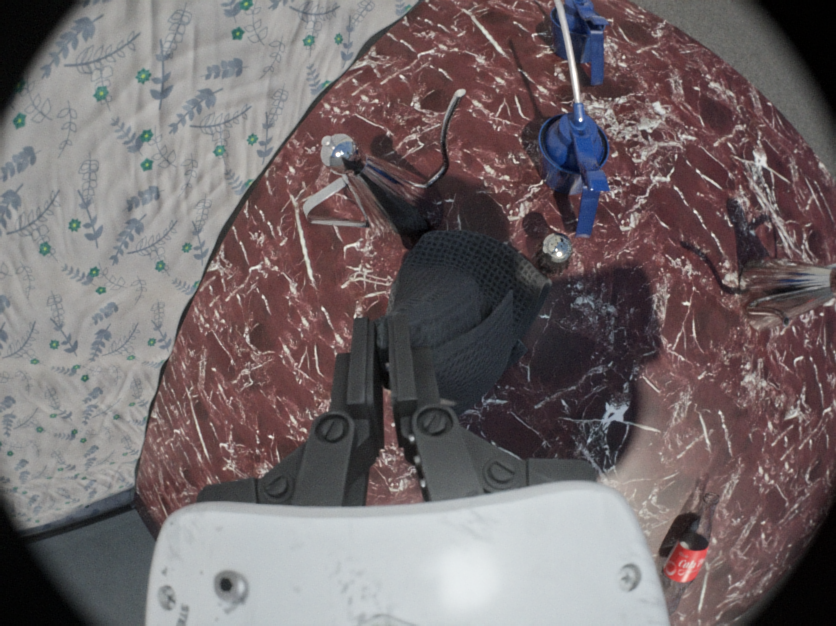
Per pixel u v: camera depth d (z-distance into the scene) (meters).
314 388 0.430
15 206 0.146
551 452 0.333
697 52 0.262
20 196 0.148
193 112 0.309
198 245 0.478
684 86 0.279
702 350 0.280
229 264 0.494
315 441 0.074
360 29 0.408
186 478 0.539
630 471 0.300
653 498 0.285
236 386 0.479
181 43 0.220
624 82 0.311
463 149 0.378
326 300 0.428
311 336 0.433
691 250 0.288
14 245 0.163
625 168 0.316
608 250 0.323
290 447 0.441
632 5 0.292
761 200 0.246
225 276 0.496
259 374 0.463
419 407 0.089
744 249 0.260
